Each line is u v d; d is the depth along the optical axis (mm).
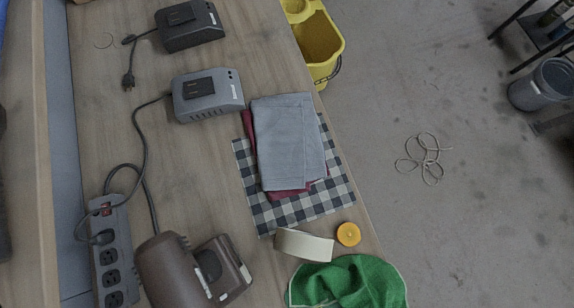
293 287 493
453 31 1837
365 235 530
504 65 1762
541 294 1337
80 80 619
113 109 598
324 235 528
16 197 271
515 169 1539
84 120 588
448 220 1438
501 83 1717
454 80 1713
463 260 1377
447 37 1819
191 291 279
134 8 688
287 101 598
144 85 619
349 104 1636
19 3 349
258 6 701
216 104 550
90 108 598
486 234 1421
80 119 589
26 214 266
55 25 622
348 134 1575
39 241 259
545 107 1672
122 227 499
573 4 1412
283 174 545
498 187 1503
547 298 1331
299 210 541
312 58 1701
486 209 1462
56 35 614
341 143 1557
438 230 1420
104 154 566
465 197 1479
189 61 643
